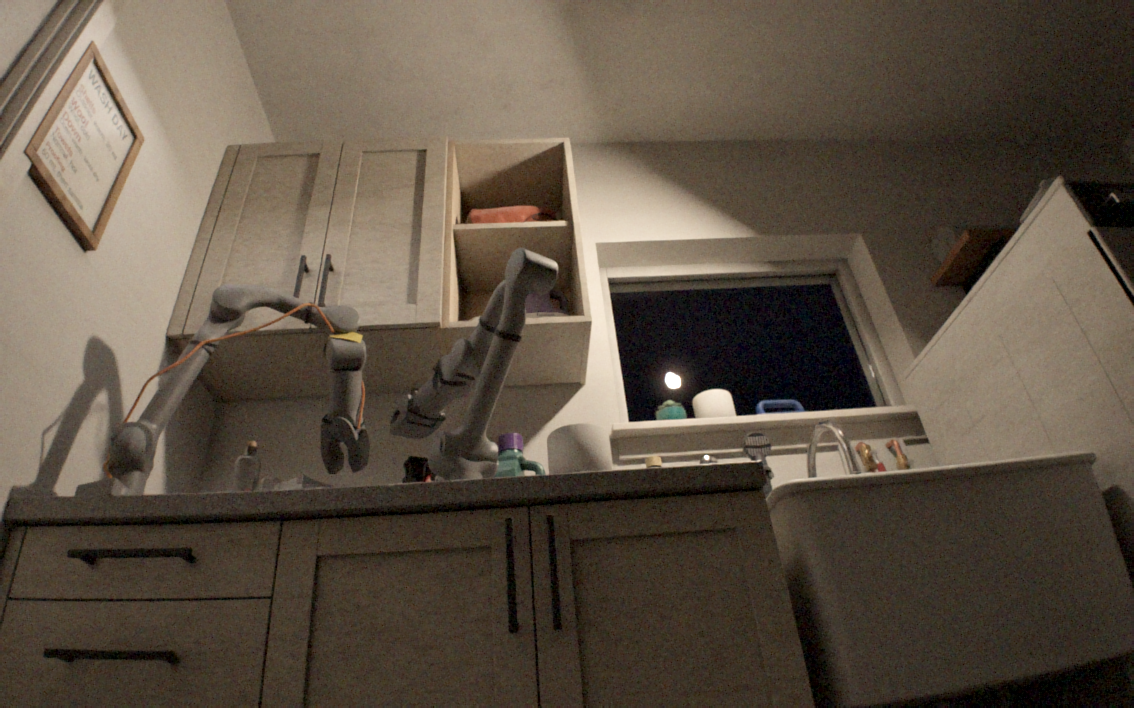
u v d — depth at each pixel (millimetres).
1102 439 1127
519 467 1493
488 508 1030
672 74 2224
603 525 1012
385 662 895
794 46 2167
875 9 2068
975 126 2500
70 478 1124
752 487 1054
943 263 2046
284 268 1641
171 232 1550
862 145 2501
